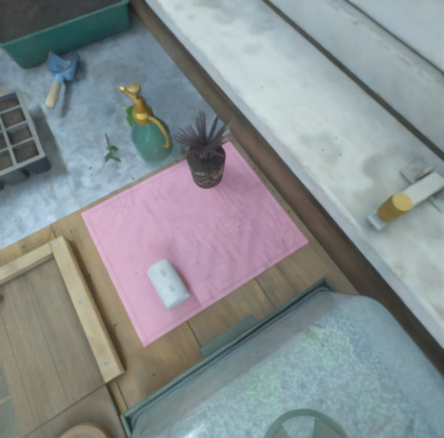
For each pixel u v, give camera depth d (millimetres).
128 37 764
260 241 530
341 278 503
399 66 252
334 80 299
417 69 240
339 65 311
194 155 513
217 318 477
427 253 223
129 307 484
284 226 542
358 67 288
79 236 536
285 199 564
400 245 226
